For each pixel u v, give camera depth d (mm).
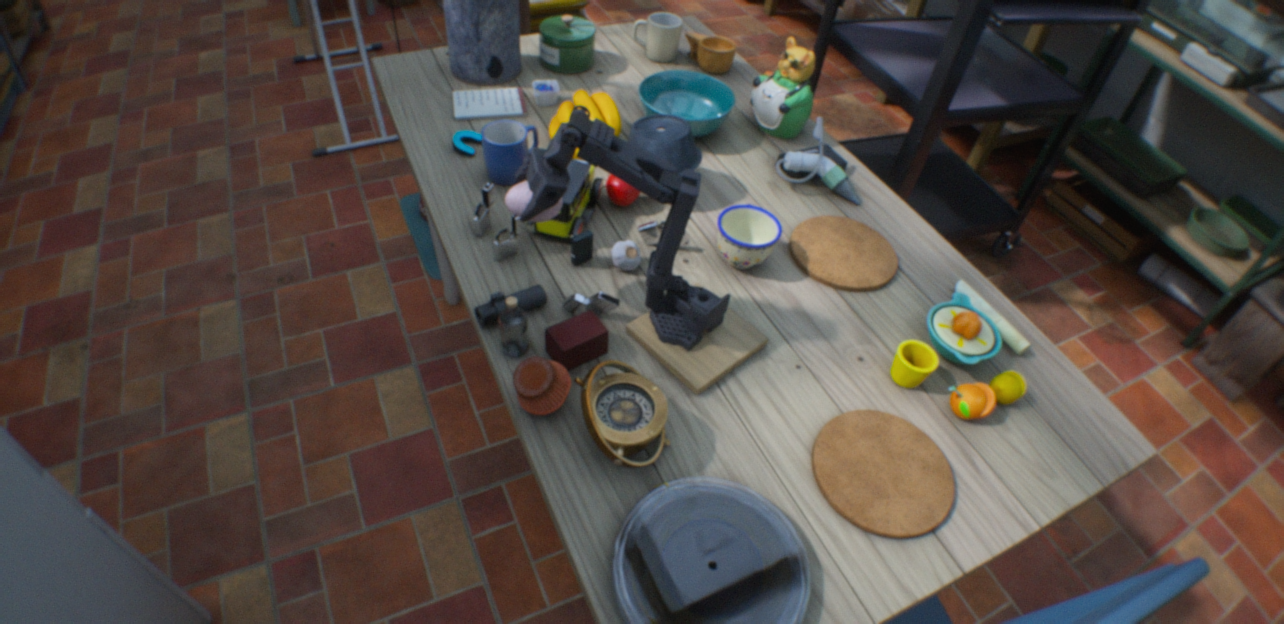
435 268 2134
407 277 2100
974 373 1011
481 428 1755
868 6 3149
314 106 2721
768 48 3402
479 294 1037
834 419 918
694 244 1159
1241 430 1952
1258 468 1855
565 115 1276
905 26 2116
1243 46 2002
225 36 3107
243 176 2379
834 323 1058
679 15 3589
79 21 3193
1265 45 2043
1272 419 1994
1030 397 988
